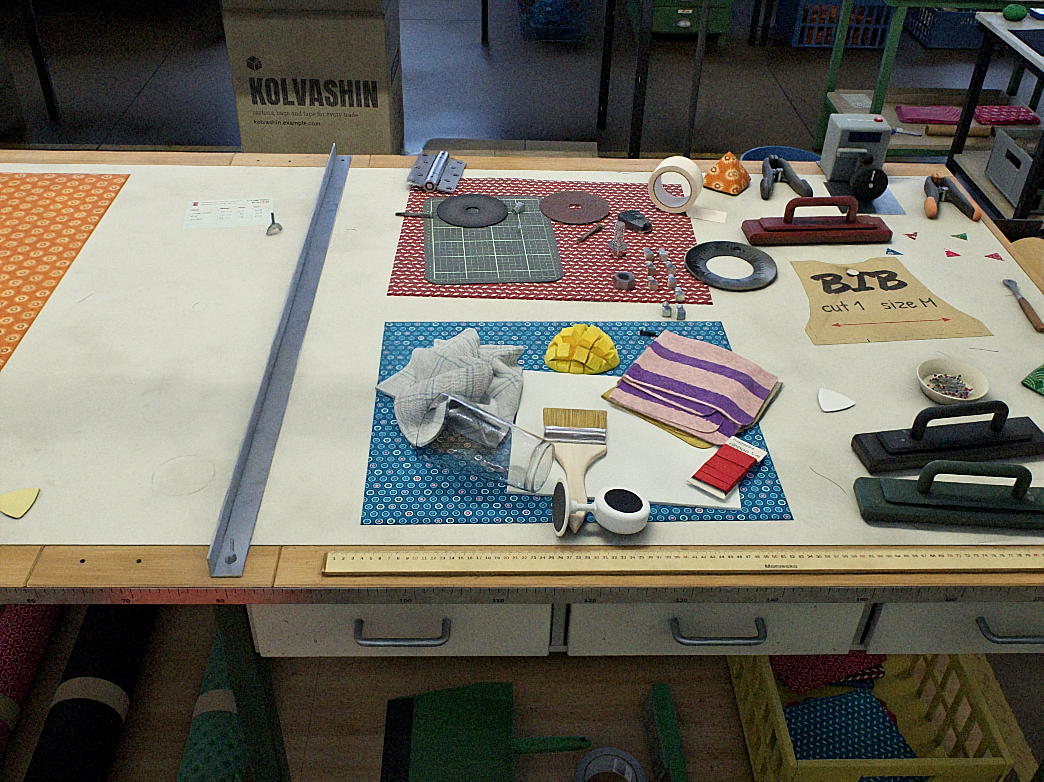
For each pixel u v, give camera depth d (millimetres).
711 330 1481
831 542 1140
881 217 1792
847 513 1179
